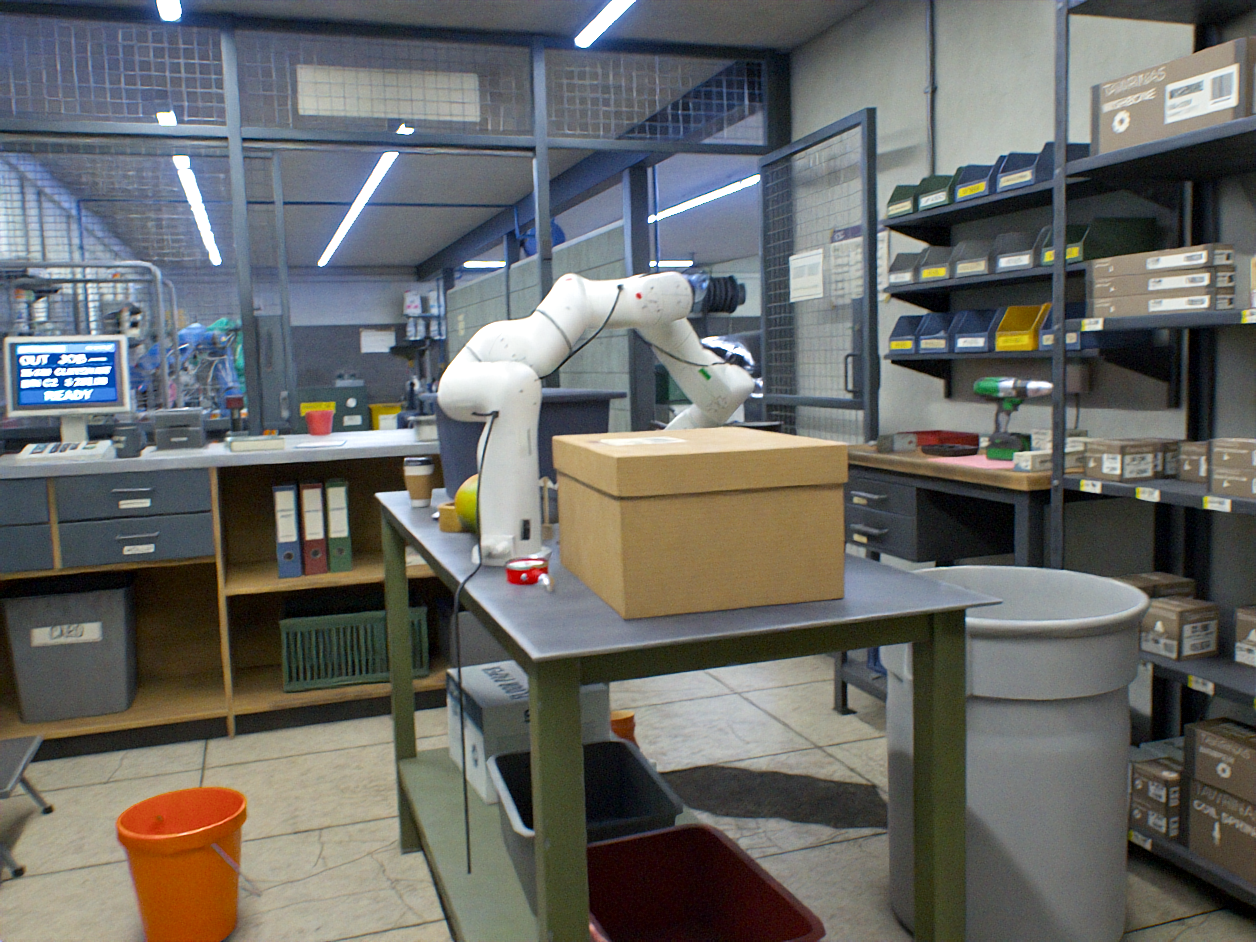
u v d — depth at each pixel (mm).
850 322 3957
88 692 3565
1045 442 3056
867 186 3741
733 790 3059
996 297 3488
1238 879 2213
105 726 3484
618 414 6739
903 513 3228
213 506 3527
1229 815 2235
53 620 3500
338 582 3682
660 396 6731
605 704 2506
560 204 7630
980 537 3248
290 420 4169
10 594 3601
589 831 1895
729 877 1788
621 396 2320
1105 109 2419
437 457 4285
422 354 11844
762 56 4608
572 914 1236
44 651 3504
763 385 4713
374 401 14194
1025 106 3302
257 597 4110
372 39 4305
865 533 3440
